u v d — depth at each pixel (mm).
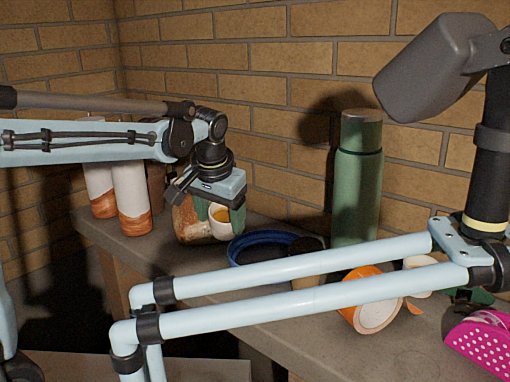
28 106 319
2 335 362
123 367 276
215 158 609
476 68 237
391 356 594
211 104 1076
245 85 967
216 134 578
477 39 232
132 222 976
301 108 878
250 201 1093
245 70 954
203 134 558
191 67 1083
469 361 574
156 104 430
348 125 687
